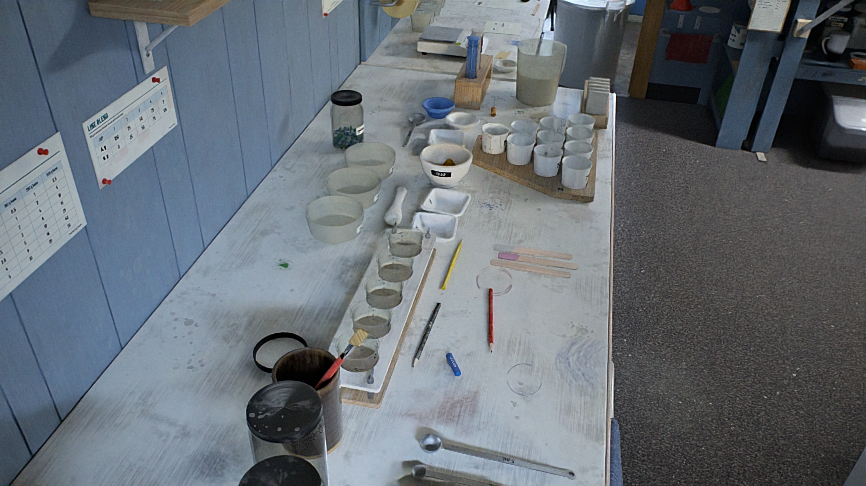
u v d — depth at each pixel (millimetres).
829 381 2357
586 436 996
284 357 930
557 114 1865
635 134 3823
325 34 1798
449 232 1390
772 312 2639
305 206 1460
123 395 1030
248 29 1374
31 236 877
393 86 1981
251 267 1287
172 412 1007
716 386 2322
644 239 3006
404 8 2125
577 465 955
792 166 3583
